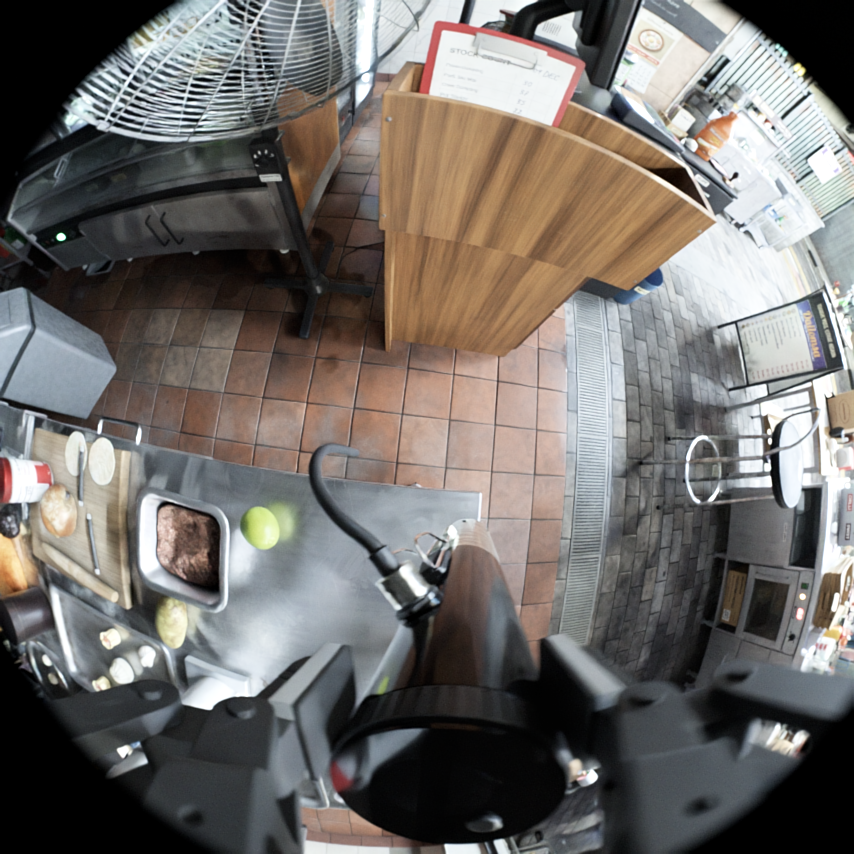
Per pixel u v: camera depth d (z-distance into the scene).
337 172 1.461
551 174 0.362
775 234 2.599
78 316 0.991
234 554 0.381
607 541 1.389
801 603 0.754
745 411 1.809
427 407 1.327
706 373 1.745
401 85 0.259
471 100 0.339
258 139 0.496
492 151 0.337
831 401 1.021
